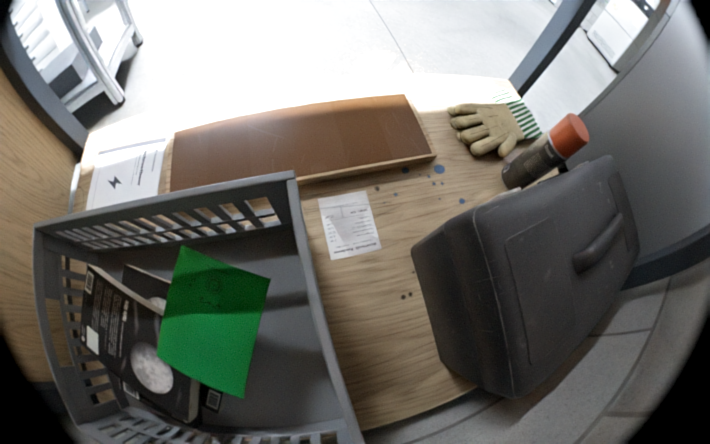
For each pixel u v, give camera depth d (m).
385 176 0.392
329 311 0.301
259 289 0.217
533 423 0.131
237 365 0.177
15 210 0.108
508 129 0.444
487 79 0.543
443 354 0.266
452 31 0.941
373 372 0.269
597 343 0.202
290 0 0.901
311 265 0.166
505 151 0.421
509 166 0.398
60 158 0.268
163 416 0.163
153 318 0.180
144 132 0.370
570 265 0.175
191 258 0.217
